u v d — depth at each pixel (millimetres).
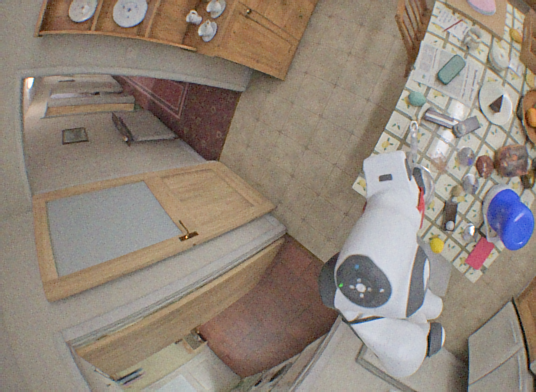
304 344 2269
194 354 3825
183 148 2762
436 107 630
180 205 1604
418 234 763
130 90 4085
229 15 995
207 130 2571
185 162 2473
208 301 1519
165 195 1628
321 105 1668
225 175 2266
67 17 550
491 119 467
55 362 402
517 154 371
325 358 1028
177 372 3269
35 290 616
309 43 1589
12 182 744
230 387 3373
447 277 789
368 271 182
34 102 2160
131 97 3896
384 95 1342
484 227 556
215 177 2183
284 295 2307
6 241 647
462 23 421
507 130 430
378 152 827
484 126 505
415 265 202
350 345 1163
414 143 641
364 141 1518
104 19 750
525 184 373
